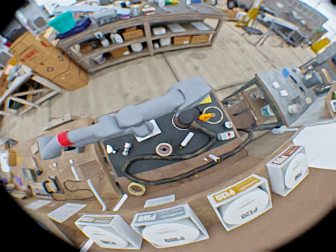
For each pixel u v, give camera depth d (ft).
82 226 0.283
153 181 1.536
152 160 1.720
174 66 5.871
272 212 0.377
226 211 0.440
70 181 1.296
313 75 2.220
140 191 1.501
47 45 2.110
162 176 1.643
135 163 1.676
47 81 3.334
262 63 6.740
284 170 0.574
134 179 1.495
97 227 0.295
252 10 6.130
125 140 1.799
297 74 2.875
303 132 2.861
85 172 1.135
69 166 1.420
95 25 2.899
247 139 1.795
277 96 2.369
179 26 5.088
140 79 5.454
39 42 1.654
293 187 0.497
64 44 2.660
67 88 4.542
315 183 0.362
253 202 0.459
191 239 0.325
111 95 5.056
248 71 6.241
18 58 1.301
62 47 2.739
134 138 1.825
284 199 0.444
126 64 5.751
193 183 1.520
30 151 1.297
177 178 1.560
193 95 0.901
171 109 0.963
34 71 2.449
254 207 0.440
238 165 1.599
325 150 1.257
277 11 7.593
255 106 3.521
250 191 0.511
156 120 1.962
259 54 7.124
